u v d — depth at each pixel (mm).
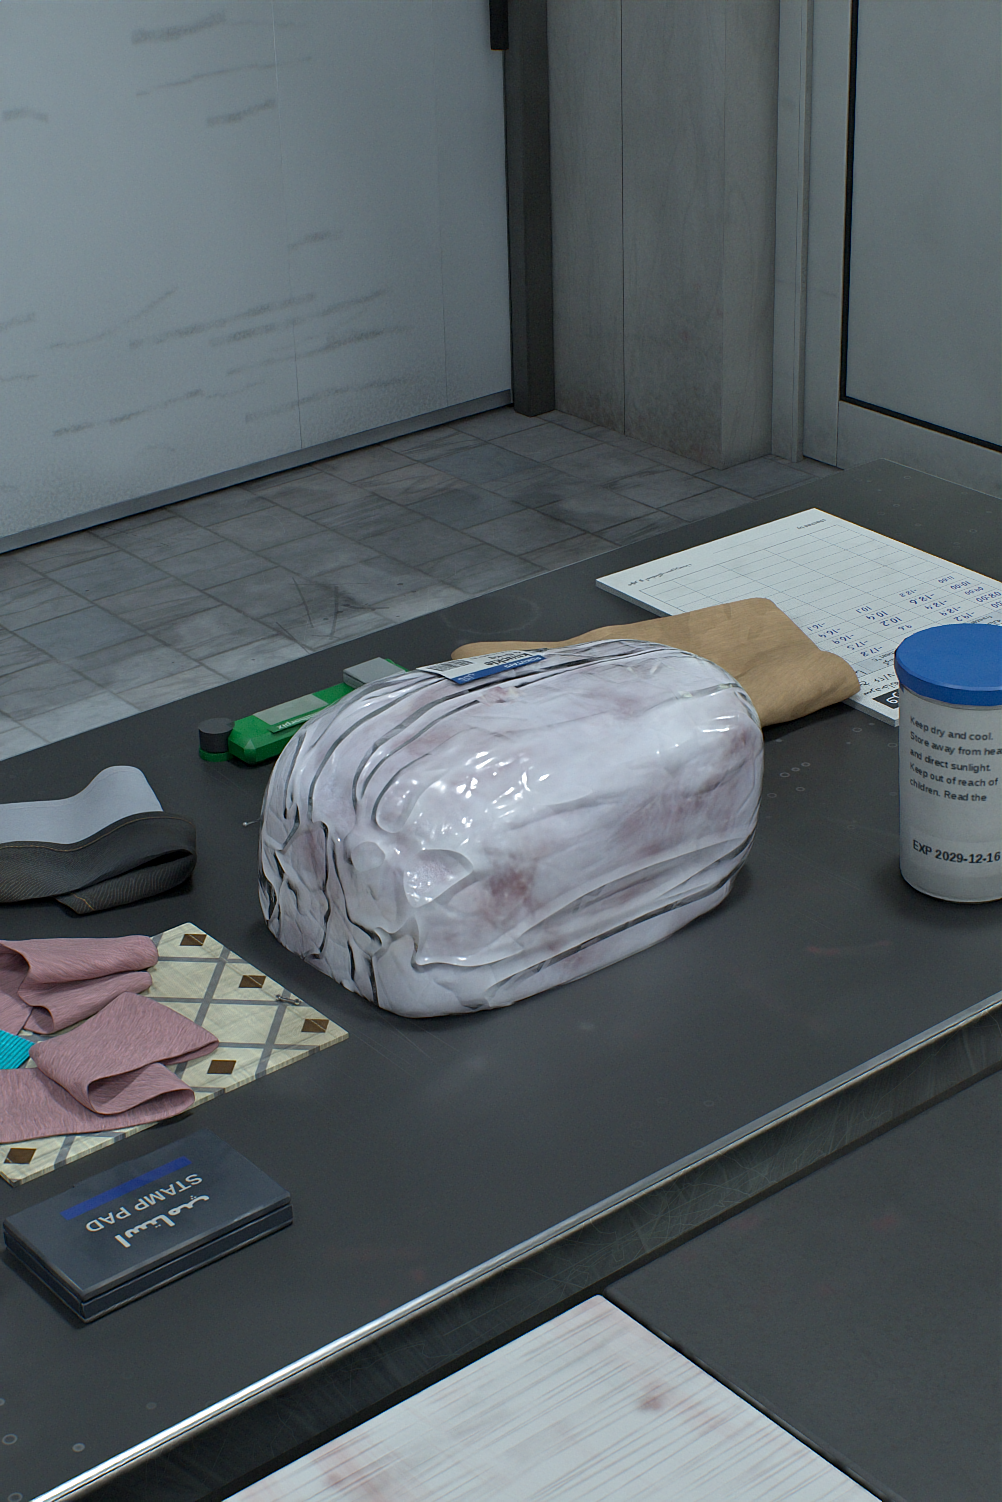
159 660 3800
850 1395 1062
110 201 4076
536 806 1310
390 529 4238
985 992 1334
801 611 1766
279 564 4118
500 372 4706
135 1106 1255
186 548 4191
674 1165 1209
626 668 1392
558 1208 1181
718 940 1389
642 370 4517
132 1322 1118
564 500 4331
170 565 4128
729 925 1403
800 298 4326
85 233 4067
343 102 4293
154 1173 1186
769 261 4338
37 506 4179
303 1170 1214
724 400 4381
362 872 1311
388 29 4301
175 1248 1136
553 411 4736
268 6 4140
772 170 4271
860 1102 1279
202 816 1535
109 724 1652
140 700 3679
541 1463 1031
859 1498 1008
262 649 3824
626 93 4332
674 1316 1110
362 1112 1255
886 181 4133
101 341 4152
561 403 4725
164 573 4099
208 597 4006
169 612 3959
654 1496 1013
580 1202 1185
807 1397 1062
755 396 4426
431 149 4440
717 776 1375
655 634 1740
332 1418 1109
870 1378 1071
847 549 1862
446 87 4416
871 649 1706
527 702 1353
